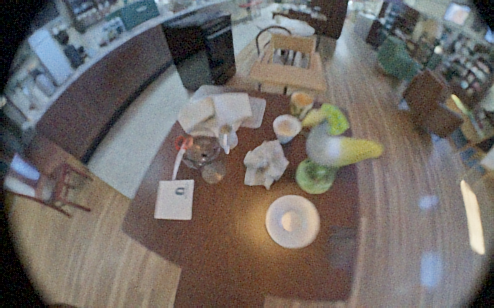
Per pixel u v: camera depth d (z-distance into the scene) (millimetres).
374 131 1550
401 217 1006
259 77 721
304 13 1789
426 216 966
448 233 808
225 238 368
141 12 1390
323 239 361
